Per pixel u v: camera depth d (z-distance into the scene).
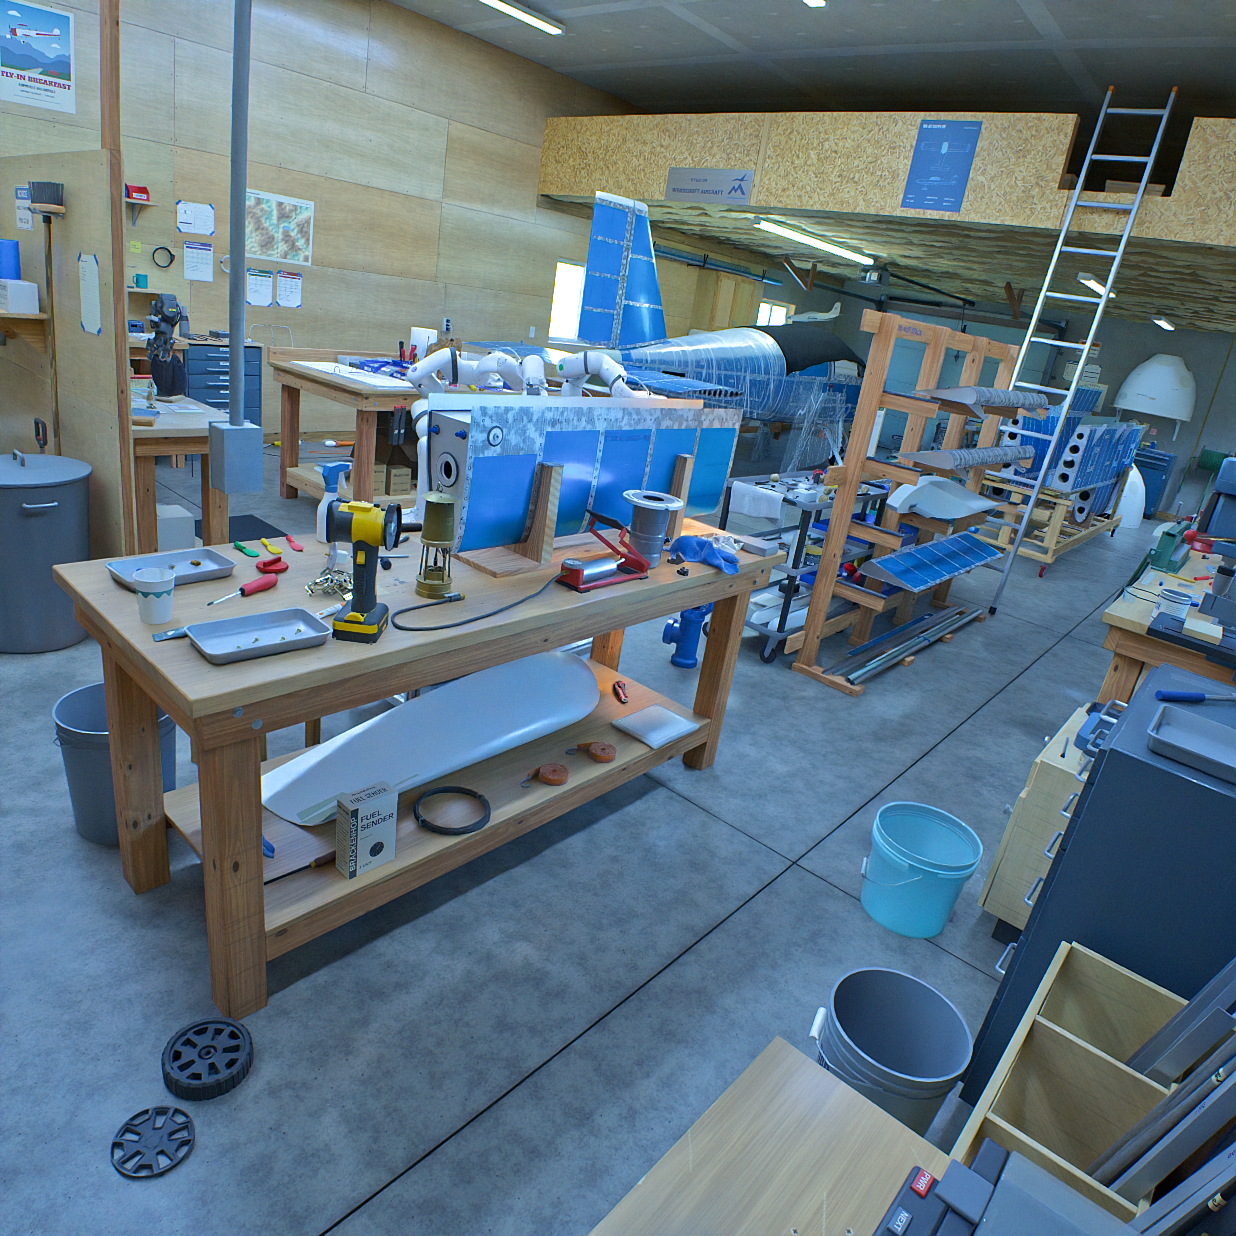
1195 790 1.353
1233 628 2.552
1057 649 5.018
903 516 4.293
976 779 3.296
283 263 6.631
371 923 2.090
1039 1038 1.278
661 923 2.255
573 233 8.844
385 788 1.945
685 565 2.502
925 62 6.005
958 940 2.357
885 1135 0.740
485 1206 1.466
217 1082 1.567
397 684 1.727
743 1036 1.927
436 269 7.738
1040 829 2.233
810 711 3.670
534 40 7.041
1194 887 1.376
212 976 1.750
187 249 6.040
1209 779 1.364
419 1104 1.639
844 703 3.804
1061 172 5.256
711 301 10.594
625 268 6.612
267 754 2.724
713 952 2.178
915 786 3.173
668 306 10.433
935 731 3.663
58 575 1.760
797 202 6.503
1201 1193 0.848
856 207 6.200
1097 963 1.433
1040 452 7.559
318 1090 1.631
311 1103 1.602
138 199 5.507
